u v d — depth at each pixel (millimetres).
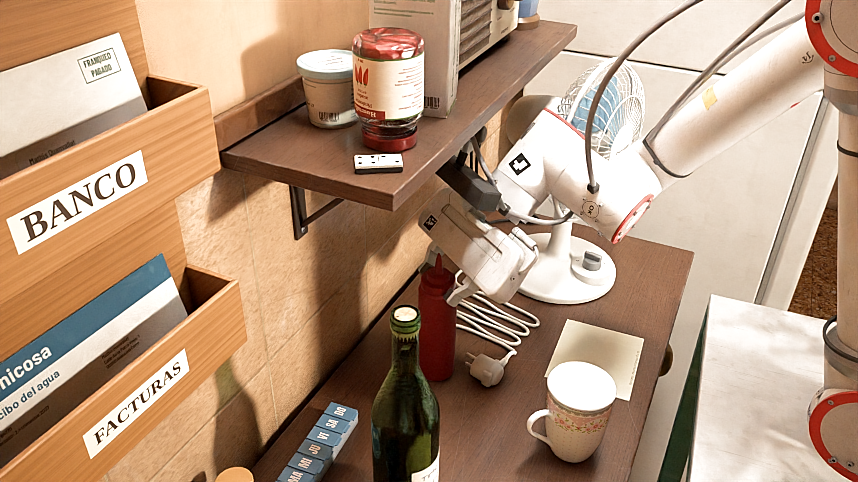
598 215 895
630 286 1258
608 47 1343
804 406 966
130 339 625
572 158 908
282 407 973
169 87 580
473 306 1194
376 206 666
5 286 446
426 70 773
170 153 548
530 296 1220
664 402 1689
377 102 689
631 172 913
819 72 765
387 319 1168
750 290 1457
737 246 1423
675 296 1236
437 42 755
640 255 1342
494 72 932
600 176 894
